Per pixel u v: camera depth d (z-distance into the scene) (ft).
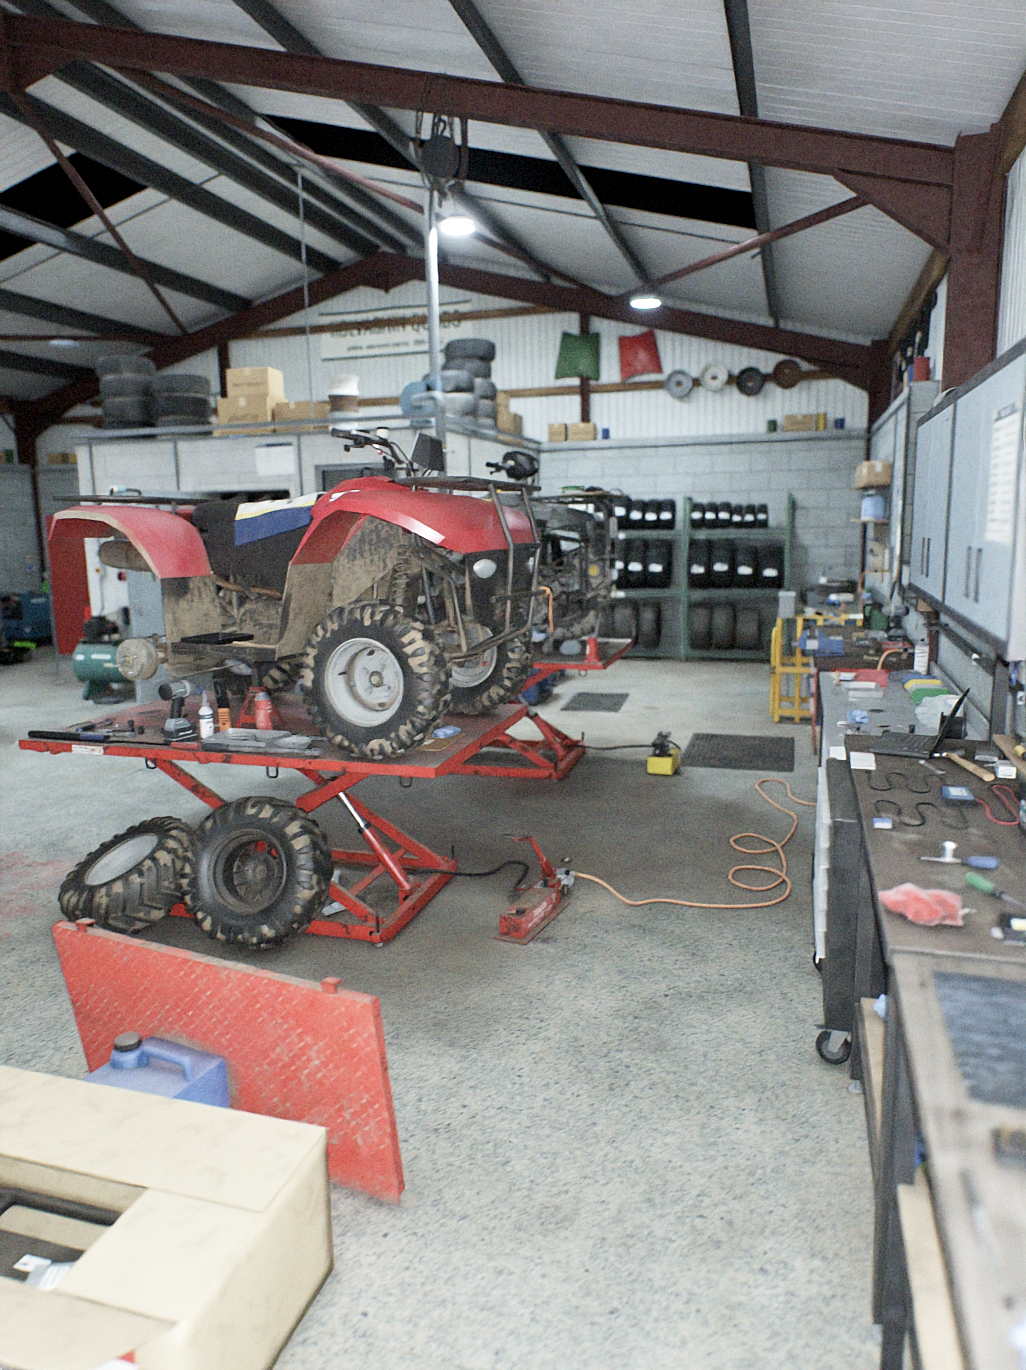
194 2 18.918
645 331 37.423
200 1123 7.201
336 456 29.104
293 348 42.286
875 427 33.258
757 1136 8.759
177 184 30.393
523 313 38.800
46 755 23.908
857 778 9.866
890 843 7.923
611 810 18.530
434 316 28.506
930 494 9.647
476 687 14.220
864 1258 7.305
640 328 37.714
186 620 12.873
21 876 15.654
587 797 19.418
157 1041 8.635
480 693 14.193
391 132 23.418
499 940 12.929
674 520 37.158
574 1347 6.574
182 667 14.964
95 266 34.883
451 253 39.400
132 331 41.611
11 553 45.660
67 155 27.476
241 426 29.732
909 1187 5.911
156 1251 5.962
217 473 30.450
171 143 27.347
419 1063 10.044
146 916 12.783
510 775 21.047
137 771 22.178
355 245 38.396
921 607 11.306
